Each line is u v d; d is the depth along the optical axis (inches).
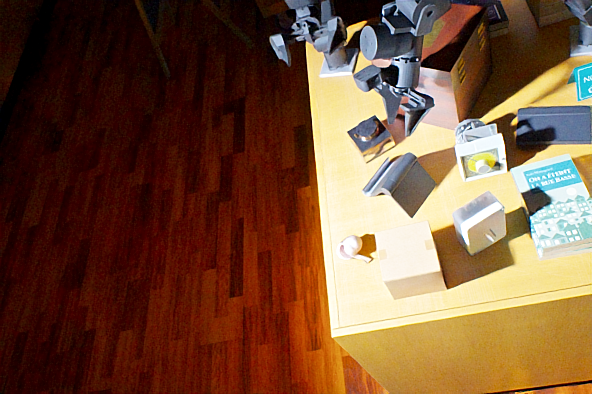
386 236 38.27
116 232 98.98
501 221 37.19
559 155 41.29
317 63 57.30
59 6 160.66
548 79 45.48
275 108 101.71
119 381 81.15
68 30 150.04
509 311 37.12
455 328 39.62
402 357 45.37
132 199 102.32
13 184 119.17
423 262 36.19
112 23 143.04
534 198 37.92
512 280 37.41
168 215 96.52
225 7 110.25
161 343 82.13
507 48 48.95
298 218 85.65
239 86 109.21
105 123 119.16
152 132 111.32
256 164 95.51
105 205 104.19
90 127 120.41
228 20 108.85
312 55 58.36
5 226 111.97
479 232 36.92
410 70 37.95
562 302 36.16
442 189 43.38
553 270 36.78
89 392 82.02
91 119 122.00
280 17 109.53
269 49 112.29
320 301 76.27
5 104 134.91
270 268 82.39
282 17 109.56
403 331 39.59
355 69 54.68
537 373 52.54
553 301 35.91
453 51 40.73
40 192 113.99
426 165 45.20
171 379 78.11
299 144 94.37
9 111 135.64
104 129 118.05
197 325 81.55
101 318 89.12
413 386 54.47
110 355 84.37
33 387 86.42
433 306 38.42
